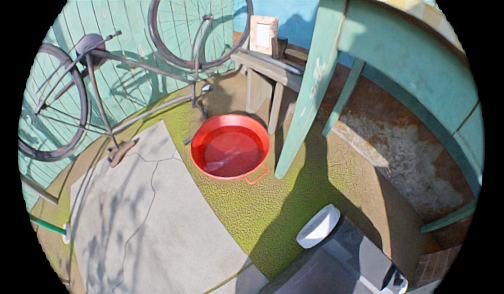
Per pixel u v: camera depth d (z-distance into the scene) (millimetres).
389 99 489
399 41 106
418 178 461
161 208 582
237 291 384
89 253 326
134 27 568
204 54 1122
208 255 475
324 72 251
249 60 655
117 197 579
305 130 415
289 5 597
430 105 107
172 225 539
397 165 578
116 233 457
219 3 819
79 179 594
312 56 250
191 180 685
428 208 404
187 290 365
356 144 793
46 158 277
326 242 358
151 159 750
